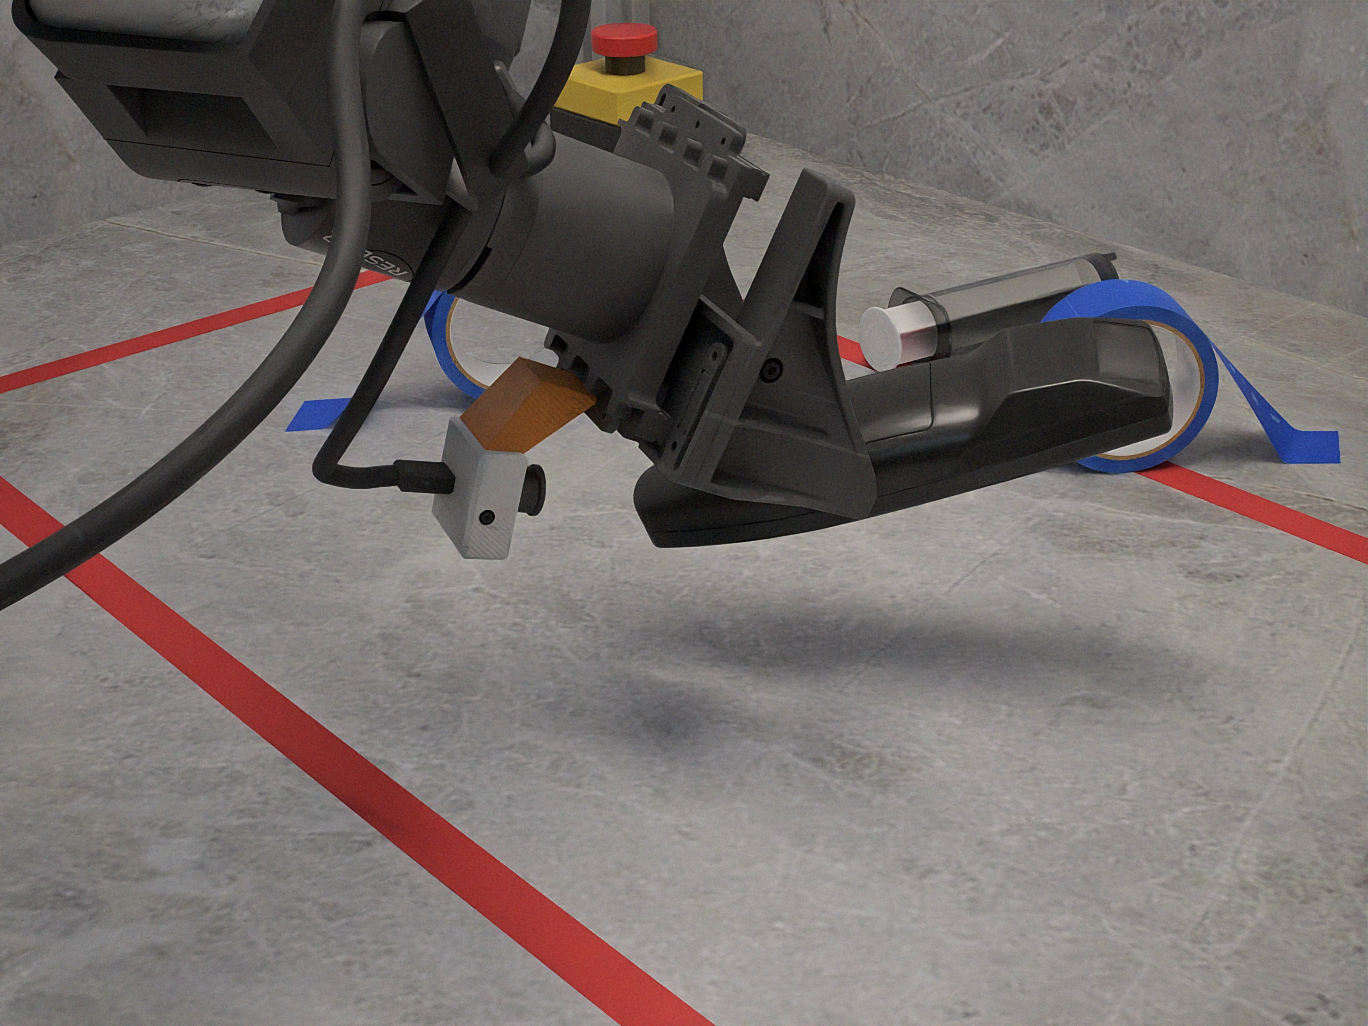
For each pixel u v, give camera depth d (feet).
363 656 2.347
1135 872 1.958
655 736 2.188
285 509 2.692
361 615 2.433
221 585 2.505
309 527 2.644
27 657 2.354
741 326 1.985
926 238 3.630
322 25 1.585
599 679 2.295
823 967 1.840
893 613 2.420
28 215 3.697
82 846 2.020
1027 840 2.009
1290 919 1.889
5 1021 1.784
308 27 1.541
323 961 1.856
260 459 2.833
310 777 2.126
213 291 3.441
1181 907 1.908
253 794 2.099
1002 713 2.218
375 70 1.632
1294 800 2.061
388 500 2.712
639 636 2.380
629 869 1.976
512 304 1.984
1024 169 3.710
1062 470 2.765
